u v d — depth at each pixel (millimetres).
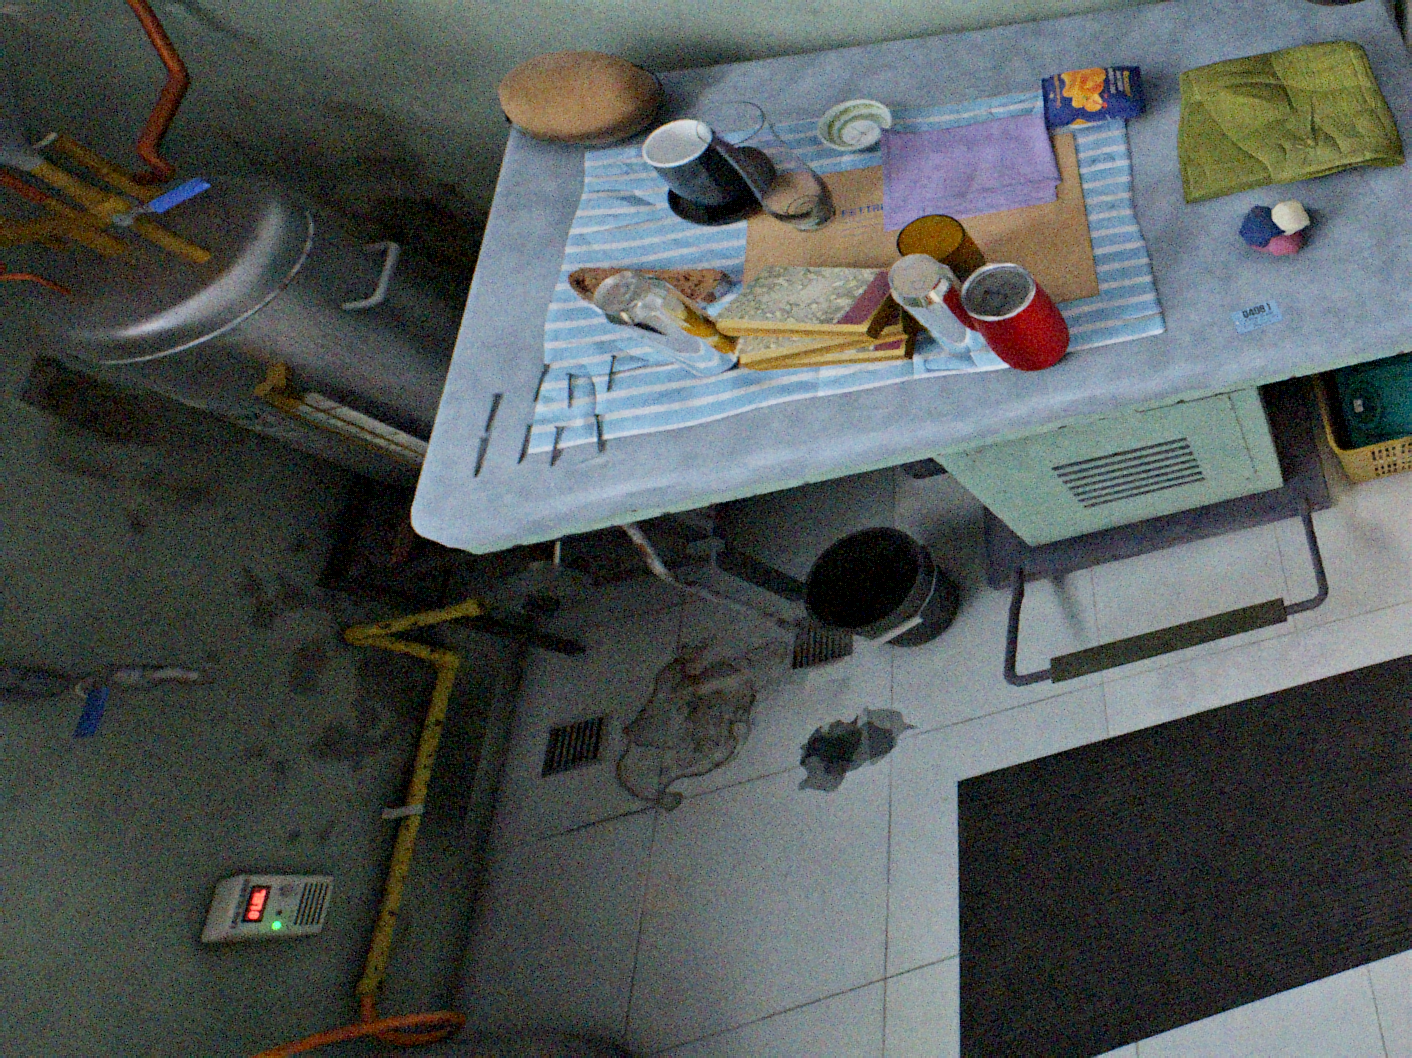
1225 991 1473
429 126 1312
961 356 1043
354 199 1378
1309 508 1806
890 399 1017
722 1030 1462
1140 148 1207
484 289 1085
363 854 1404
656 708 1697
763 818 1607
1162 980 1481
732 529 1866
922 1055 1444
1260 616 1608
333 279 1139
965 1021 1460
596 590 1805
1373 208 1159
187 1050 1156
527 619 1763
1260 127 1199
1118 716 1686
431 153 1346
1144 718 1684
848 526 1870
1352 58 1217
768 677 1723
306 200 1362
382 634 1448
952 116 1229
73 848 1097
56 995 1050
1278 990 1477
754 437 993
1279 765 1636
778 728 1678
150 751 1190
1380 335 1072
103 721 1152
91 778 1128
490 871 1571
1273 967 1491
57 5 1081
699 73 1263
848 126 1205
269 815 1300
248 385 1114
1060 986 1478
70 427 1187
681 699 1704
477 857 1570
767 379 1027
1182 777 1630
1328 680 1710
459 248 1491
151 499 1254
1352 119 1202
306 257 1113
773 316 967
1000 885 1549
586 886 1559
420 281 1273
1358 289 1096
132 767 1169
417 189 1388
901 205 1145
